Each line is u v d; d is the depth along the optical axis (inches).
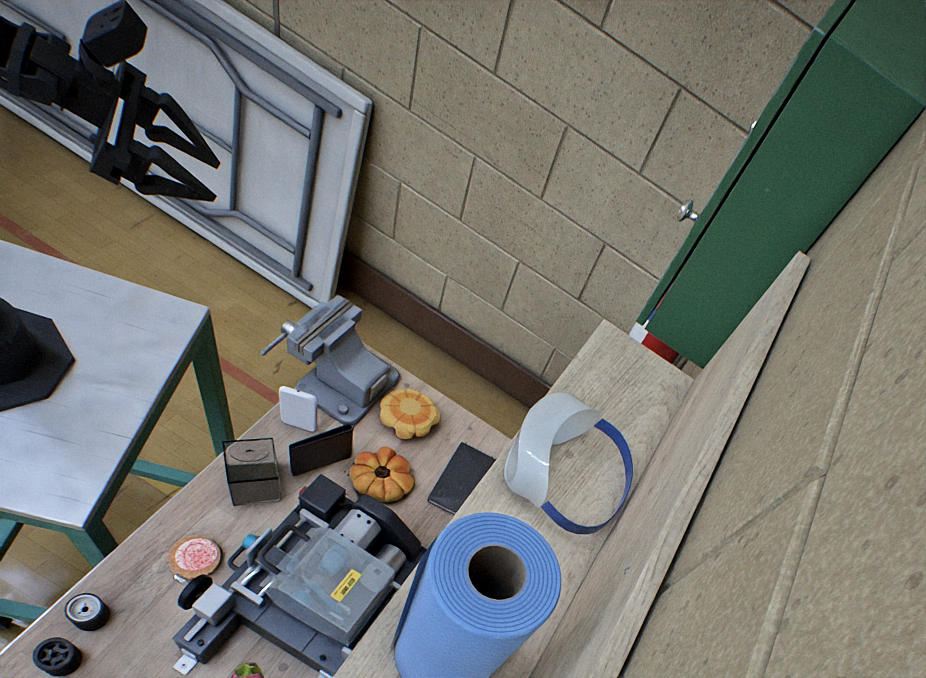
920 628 7.09
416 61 64.66
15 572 63.33
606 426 31.96
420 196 76.95
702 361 41.11
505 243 76.62
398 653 23.70
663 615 16.99
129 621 35.44
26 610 55.40
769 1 48.85
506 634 17.29
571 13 55.35
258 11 68.03
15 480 35.47
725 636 12.17
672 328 40.25
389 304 92.47
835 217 31.53
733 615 12.44
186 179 26.42
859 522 9.97
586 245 71.99
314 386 45.57
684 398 36.97
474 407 92.60
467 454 47.72
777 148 30.03
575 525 28.87
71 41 77.06
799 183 30.75
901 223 19.36
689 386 37.59
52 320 39.90
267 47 68.57
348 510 40.72
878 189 25.39
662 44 54.03
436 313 89.68
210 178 82.62
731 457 20.85
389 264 87.60
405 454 46.40
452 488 46.00
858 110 27.52
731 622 12.31
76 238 81.93
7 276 40.46
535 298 80.90
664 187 63.18
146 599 36.24
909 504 8.90
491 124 66.13
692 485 20.76
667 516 20.06
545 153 65.94
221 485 40.65
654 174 62.65
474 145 68.76
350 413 45.65
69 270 42.17
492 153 68.54
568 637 23.50
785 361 22.07
